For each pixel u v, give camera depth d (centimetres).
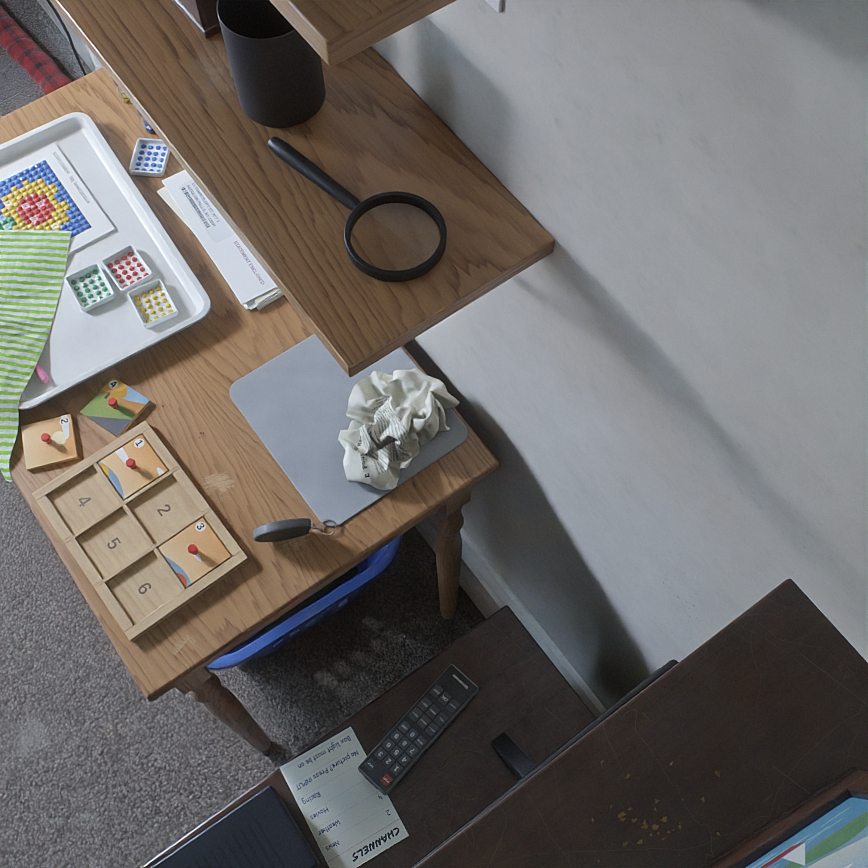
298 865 122.3
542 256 89.4
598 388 98.4
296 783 130.1
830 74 52.6
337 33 54.2
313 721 188.7
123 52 97.7
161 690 118.2
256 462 129.9
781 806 50.2
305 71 89.1
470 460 129.9
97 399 133.0
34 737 187.6
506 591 174.5
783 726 51.8
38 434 130.9
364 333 84.6
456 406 141.3
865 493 70.9
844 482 72.3
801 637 53.7
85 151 150.4
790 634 53.8
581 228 83.7
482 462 129.8
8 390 131.7
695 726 51.8
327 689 191.1
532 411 117.2
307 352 136.3
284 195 90.5
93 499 127.4
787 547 84.6
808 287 63.6
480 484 153.5
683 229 71.5
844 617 83.1
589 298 89.4
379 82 96.0
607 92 70.0
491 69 81.5
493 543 167.0
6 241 142.7
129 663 119.2
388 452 127.5
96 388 134.4
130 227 144.7
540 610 165.7
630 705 52.3
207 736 187.6
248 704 190.0
